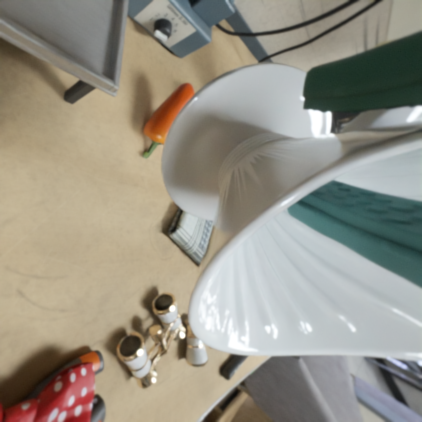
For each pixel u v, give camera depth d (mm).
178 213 358
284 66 119
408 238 51
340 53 639
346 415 1553
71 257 247
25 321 213
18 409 185
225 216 76
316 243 125
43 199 232
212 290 91
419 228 52
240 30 556
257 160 92
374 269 114
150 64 351
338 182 75
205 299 87
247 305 115
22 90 225
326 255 122
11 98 218
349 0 398
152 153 340
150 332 284
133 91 324
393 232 53
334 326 117
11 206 212
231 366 422
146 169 330
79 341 246
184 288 367
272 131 126
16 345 207
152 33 342
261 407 1676
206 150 134
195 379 370
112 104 298
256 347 111
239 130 127
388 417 1824
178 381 344
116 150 296
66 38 186
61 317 235
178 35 342
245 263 122
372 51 55
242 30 555
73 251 249
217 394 407
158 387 316
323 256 123
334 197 66
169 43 358
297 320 117
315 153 62
